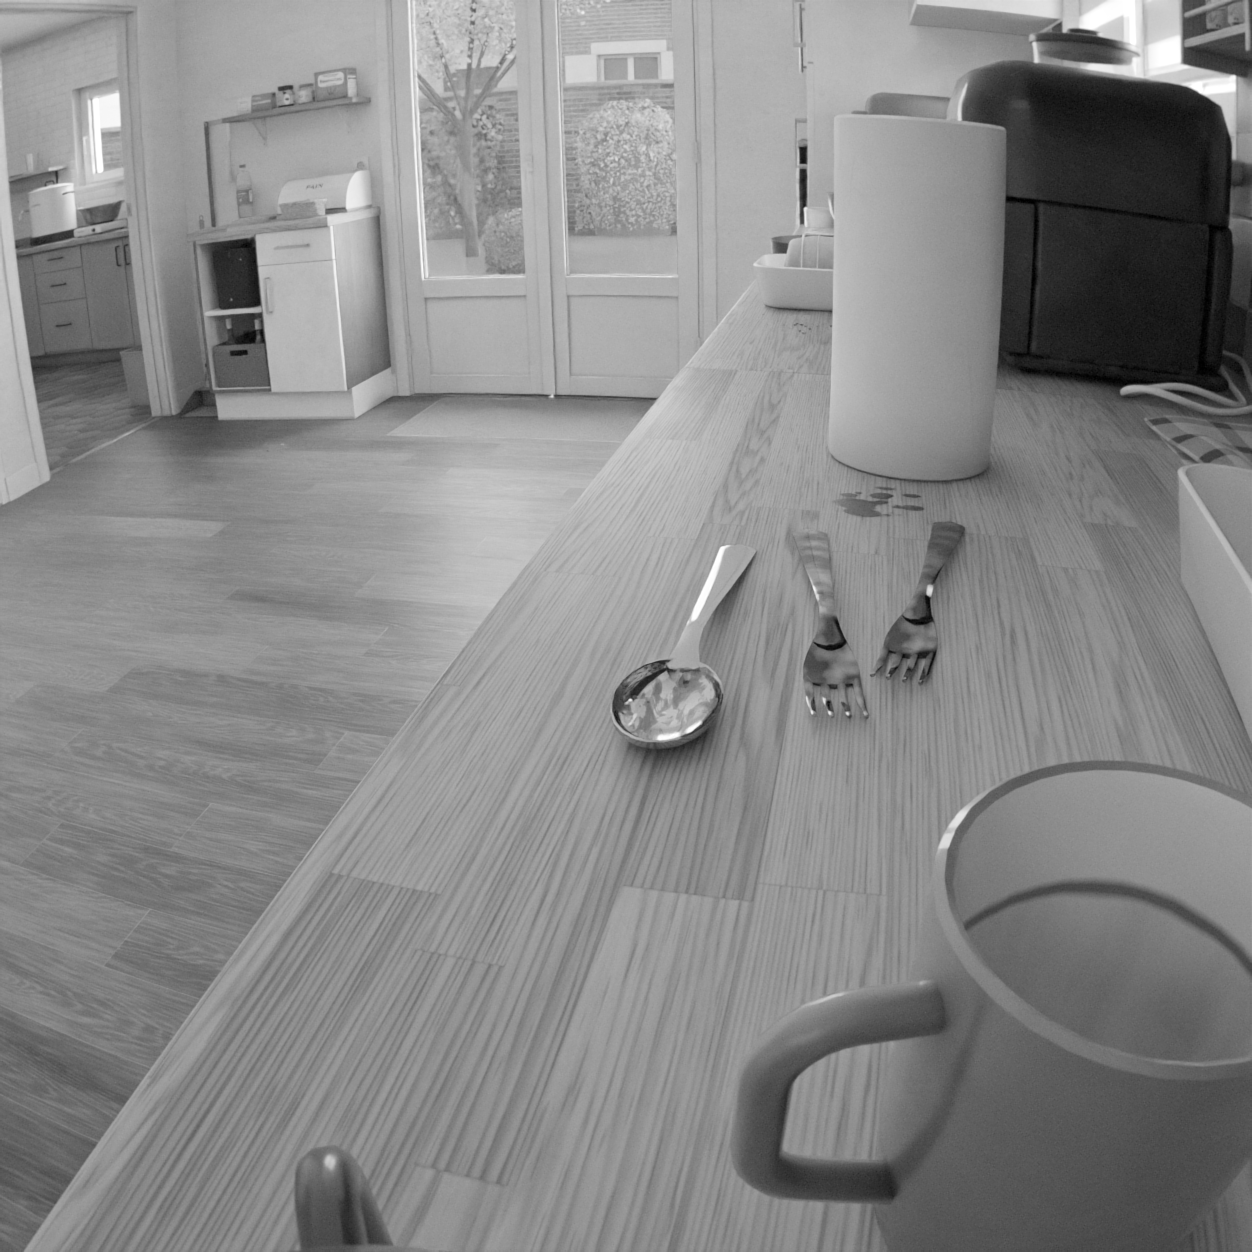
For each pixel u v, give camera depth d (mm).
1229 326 987
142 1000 1358
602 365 4376
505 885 300
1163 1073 114
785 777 346
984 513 569
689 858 309
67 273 5967
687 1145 213
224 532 3122
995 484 615
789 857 307
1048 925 199
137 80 3884
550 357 4386
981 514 568
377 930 282
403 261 4354
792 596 475
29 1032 1270
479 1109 224
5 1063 1207
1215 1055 174
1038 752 350
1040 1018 126
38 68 5926
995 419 756
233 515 3262
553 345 4363
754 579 493
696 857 310
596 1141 215
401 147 4114
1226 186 768
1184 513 448
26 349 3564
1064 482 620
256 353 4245
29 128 6165
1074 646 421
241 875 1638
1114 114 756
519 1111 224
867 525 554
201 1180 199
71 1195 189
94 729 2062
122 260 5830
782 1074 147
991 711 377
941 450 608
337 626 2489
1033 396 828
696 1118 220
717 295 4102
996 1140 137
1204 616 415
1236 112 884
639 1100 226
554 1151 213
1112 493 601
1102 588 474
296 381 4216
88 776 1897
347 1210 115
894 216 553
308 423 4281
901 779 341
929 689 394
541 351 4384
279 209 4075
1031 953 202
